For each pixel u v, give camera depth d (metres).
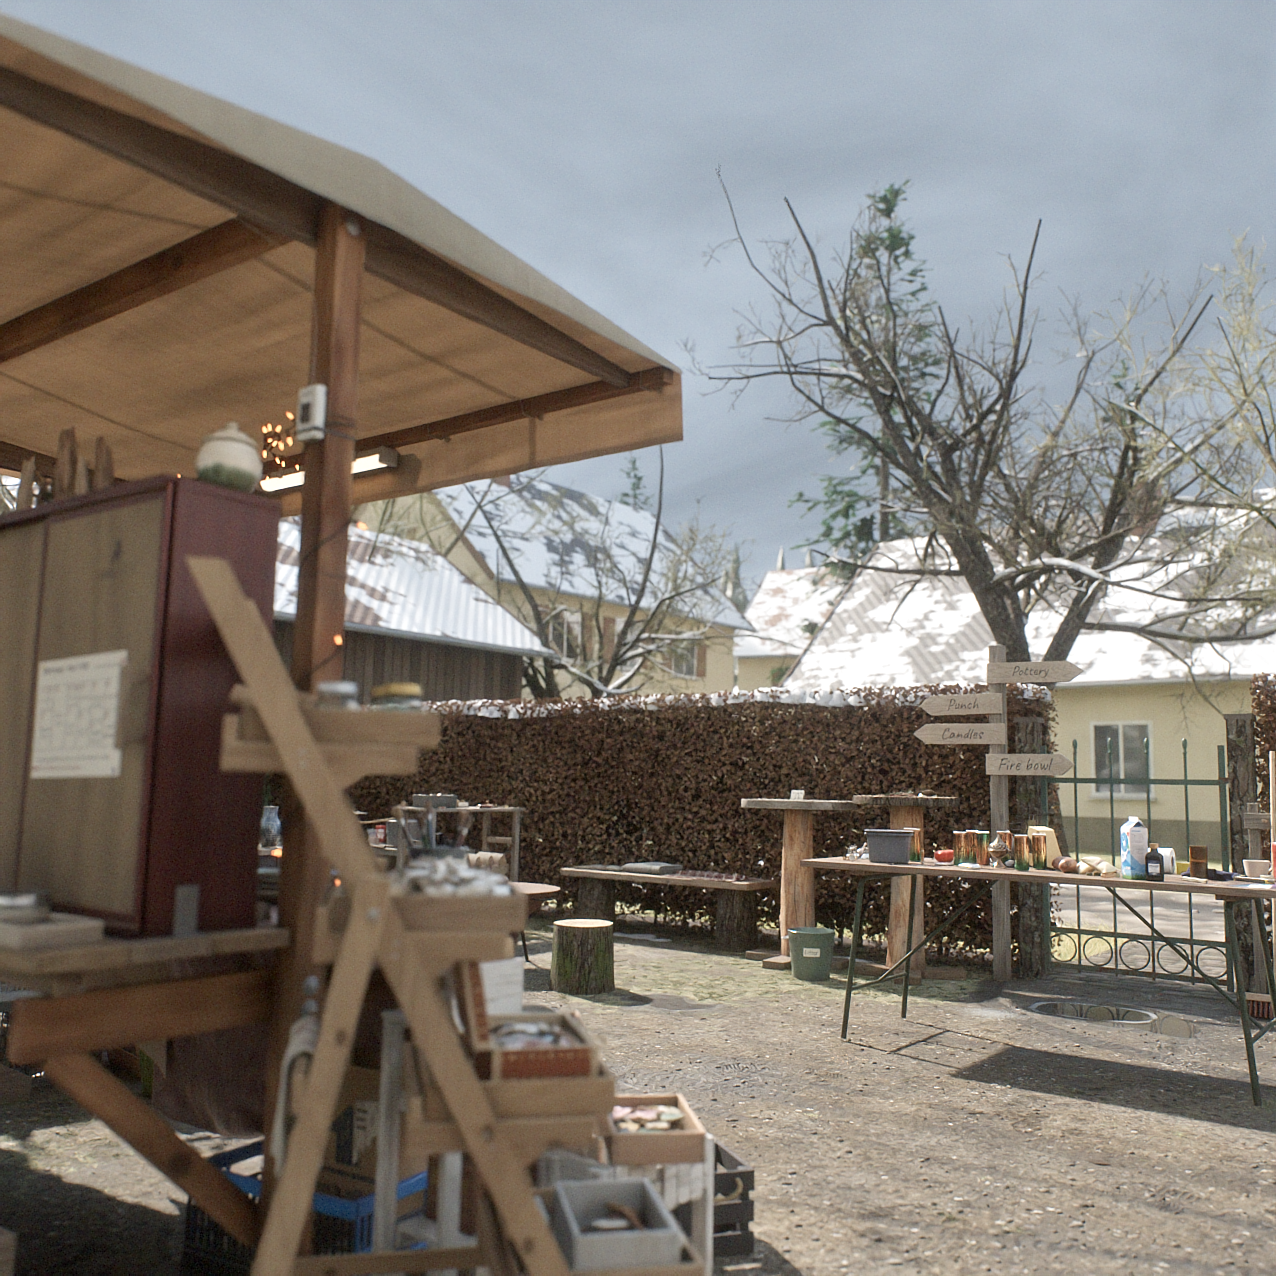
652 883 8.857
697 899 8.428
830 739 7.945
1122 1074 4.567
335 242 2.205
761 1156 3.460
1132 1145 3.647
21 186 2.180
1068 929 6.795
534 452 3.292
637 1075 4.388
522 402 3.253
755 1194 3.137
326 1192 2.570
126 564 2.017
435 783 10.206
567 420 3.229
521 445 3.327
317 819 1.636
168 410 3.526
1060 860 4.884
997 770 6.882
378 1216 2.195
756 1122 3.808
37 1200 2.980
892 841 5.153
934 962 7.372
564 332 2.856
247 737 1.653
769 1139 3.628
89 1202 2.974
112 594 2.034
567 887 9.589
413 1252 2.002
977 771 7.302
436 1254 2.009
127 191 2.255
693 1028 5.255
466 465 3.455
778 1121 3.825
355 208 2.158
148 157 1.975
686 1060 4.643
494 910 1.700
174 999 1.922
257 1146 2.729
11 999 4.000
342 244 2.211
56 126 1.863
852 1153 3.507
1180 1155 3.556
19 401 3.576
